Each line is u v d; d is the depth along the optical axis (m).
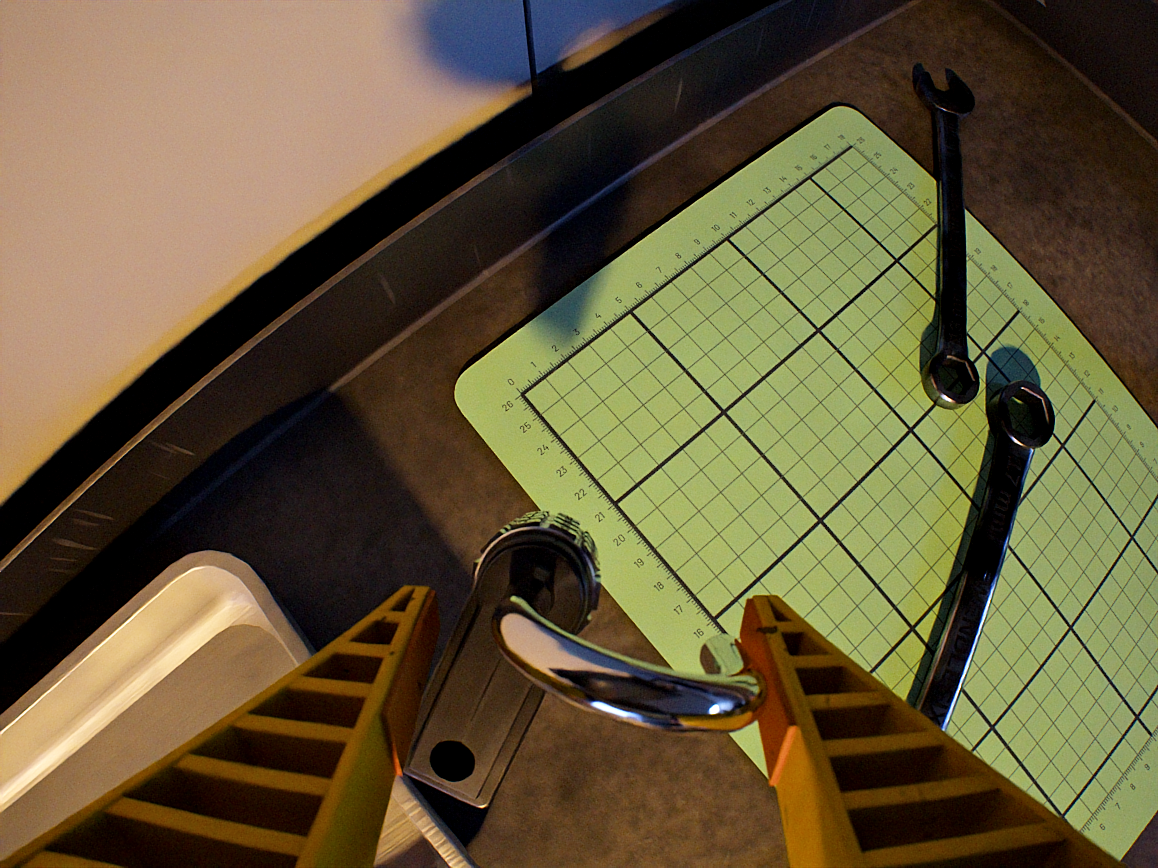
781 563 0.206
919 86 0.260
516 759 0.193
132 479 0.183
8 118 0.112
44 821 0.173
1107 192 0.252
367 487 0.218
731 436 0.218
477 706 0.097
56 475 0.210
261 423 0.214
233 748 0.068
